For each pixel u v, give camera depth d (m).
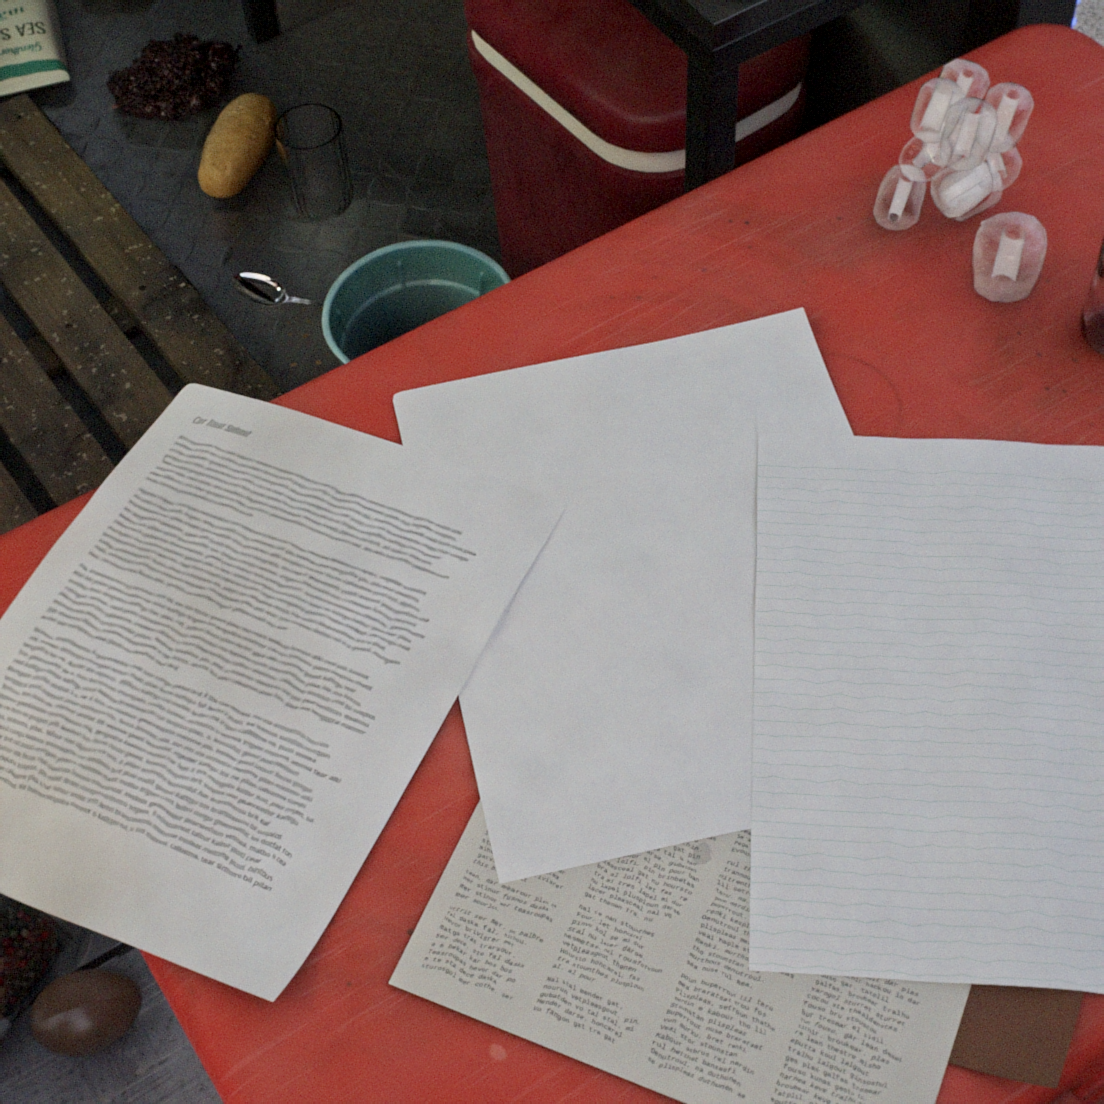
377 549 0.851
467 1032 0.715
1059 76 1.029
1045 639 0.804
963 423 0.884
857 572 0.830
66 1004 1.259
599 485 0.869
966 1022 0.707
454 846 0.762
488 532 0.855
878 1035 0.705
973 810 0.757
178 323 1.673
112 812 0.778
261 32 1.940
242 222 1.791
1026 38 1.050
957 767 0.769
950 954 0.722
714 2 1.114
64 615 0.838
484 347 0.927
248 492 0.876
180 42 1.899
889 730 0.782
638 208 1.414
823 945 0.725
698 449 0.879
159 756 0.791
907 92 1.028
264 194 1.813
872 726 0.784
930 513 0.849
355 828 0.767
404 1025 0.718
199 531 0.863
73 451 1.589
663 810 0.763
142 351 1.695
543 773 0.777
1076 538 0.838
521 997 0.720
